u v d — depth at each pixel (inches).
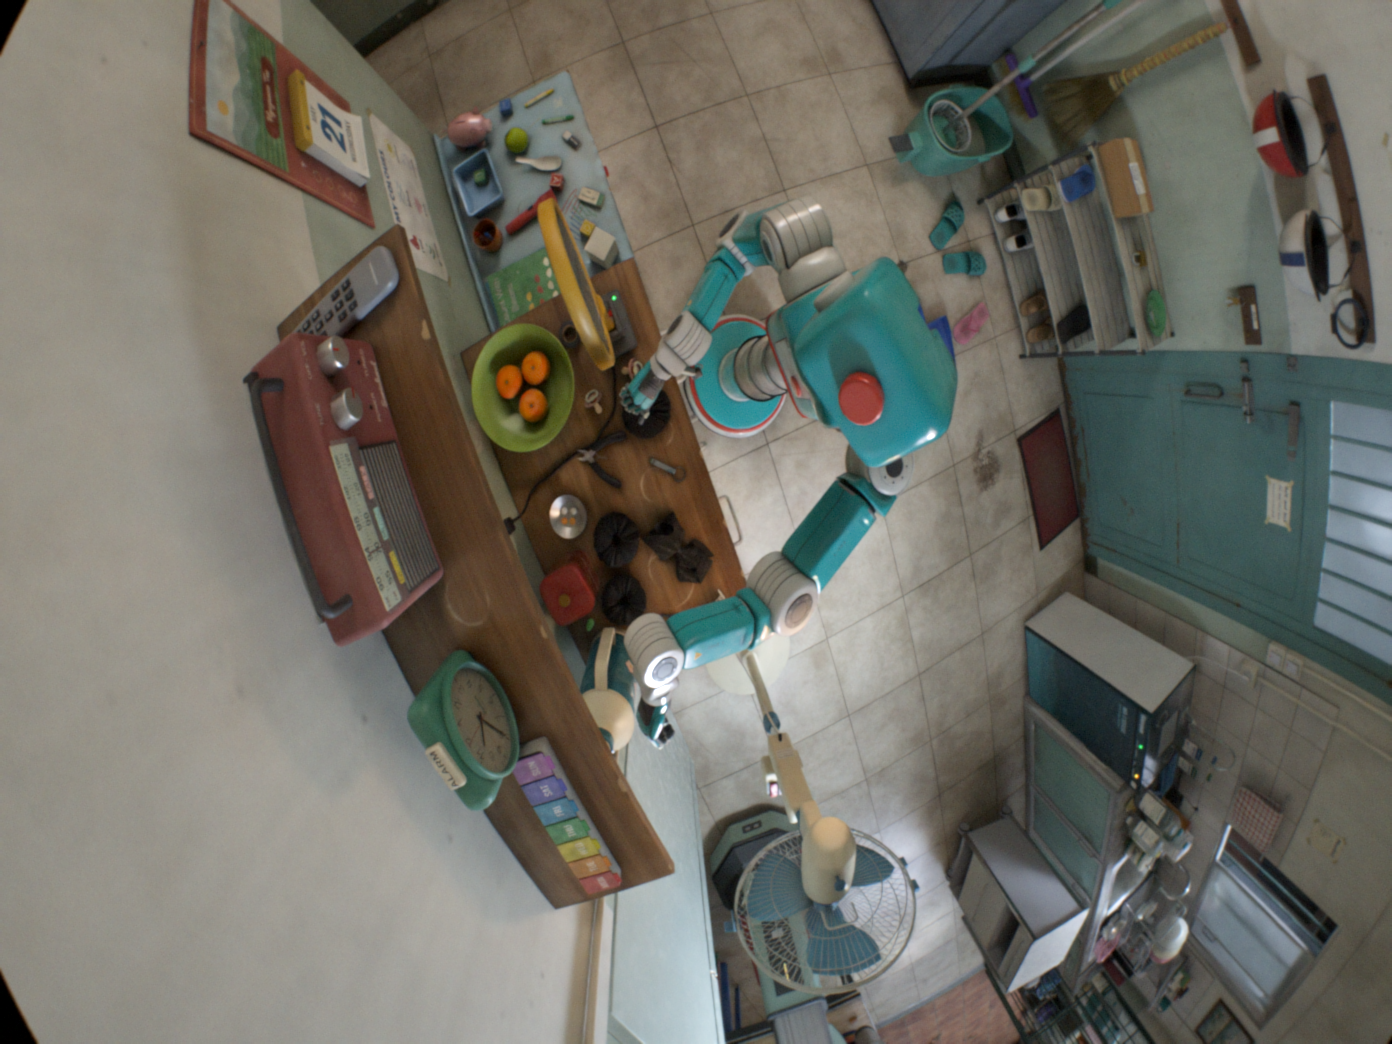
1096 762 65.08
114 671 5.28
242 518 11.65
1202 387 44.91
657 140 62.42
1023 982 64.16
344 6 39.64
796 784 46.61
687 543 42.48
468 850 17.86
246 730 9.40
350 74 24.01
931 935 103.11
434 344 16.47
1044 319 71.04
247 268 13.29
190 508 9.29
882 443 17.22
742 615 23.69
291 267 16.57
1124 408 62.70
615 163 62.45
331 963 8.49
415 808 15.85
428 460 17.10
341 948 9.16
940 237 68.74
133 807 4.60
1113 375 62.91
